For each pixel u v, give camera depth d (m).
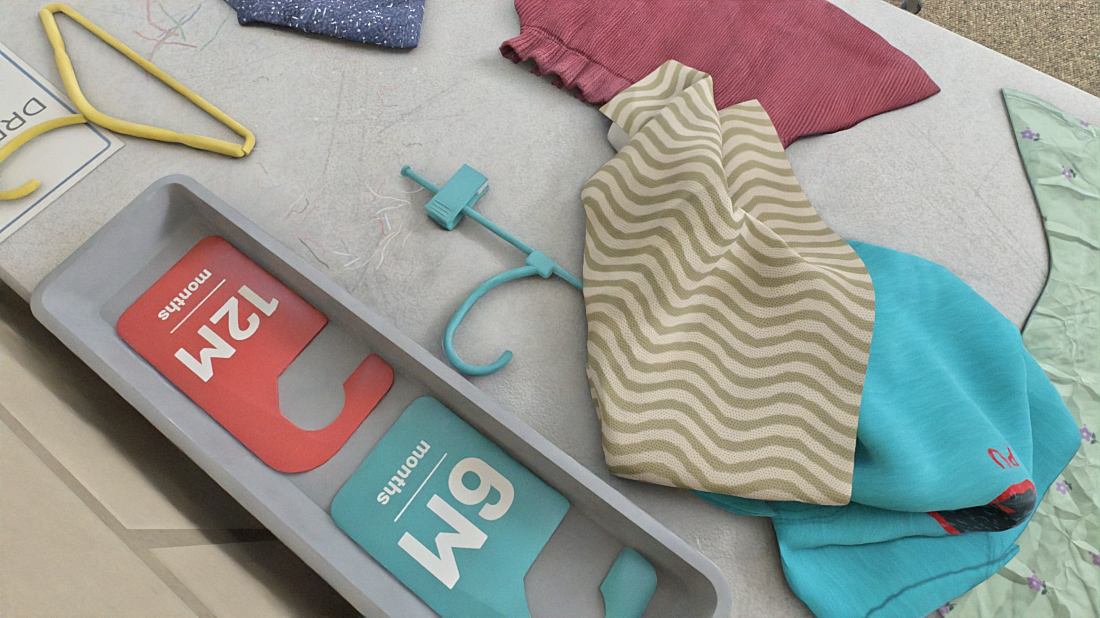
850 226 0.401
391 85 0.452
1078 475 0.334
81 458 0.297
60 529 0.228
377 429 0.347
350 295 0.348
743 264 0.365
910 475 0.294
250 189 0.417
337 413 0.351
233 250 0.391
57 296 0.357
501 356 0.359
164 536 0.286
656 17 0.469
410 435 0.343
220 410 0.350
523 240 0.399
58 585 0.198
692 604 0.303
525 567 0.316
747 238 0.371
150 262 0.391
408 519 0.325
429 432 0.344
